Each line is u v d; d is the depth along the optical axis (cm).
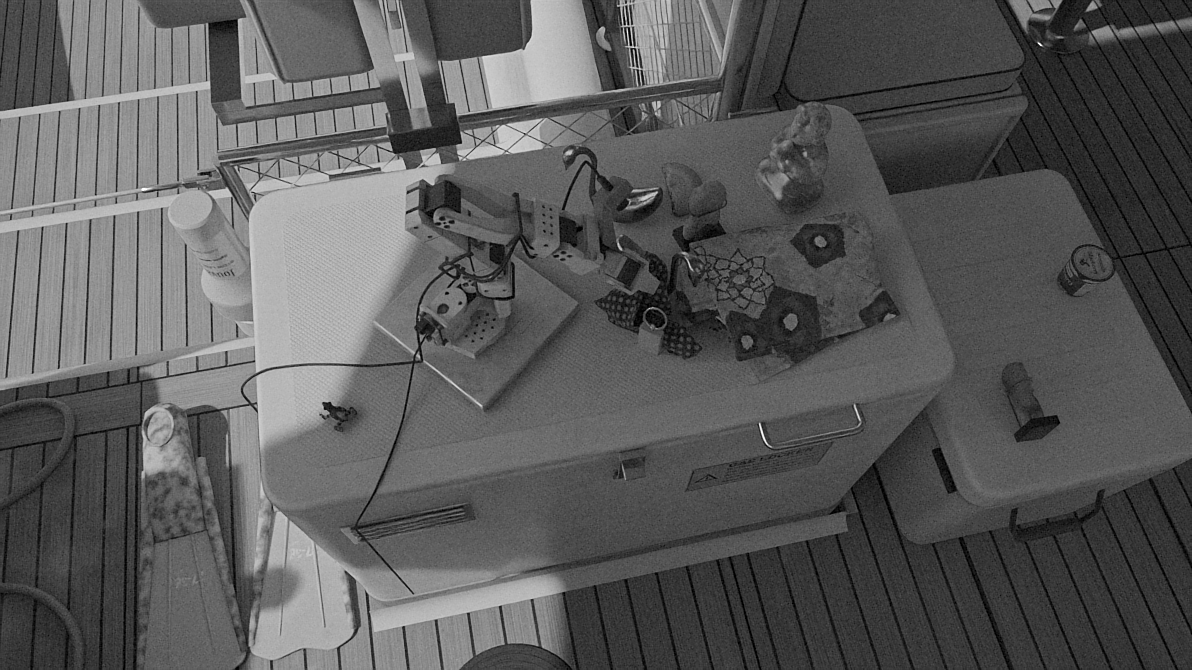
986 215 152.5
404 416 106.2
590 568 159.1
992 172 201.2
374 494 102.8
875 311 113.2
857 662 154.8
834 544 163.7
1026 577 161.8
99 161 257.7
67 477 165.9
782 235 113.2
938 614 158.6
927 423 142.3
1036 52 217.2
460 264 95.8
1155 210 197.7
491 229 90.4
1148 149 205.1
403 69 275.2
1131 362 141.0
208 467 167.3
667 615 157.5
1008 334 142.6
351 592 158.0
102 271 213.5
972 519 144.2
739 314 109.4
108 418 171.0
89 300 210.0
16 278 212.2
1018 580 161.6
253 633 153.3
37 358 203.3
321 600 156.3
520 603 157.9
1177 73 215.4
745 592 159.6
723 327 111.6
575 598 158.5
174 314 208.9
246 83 271.4
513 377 108.1
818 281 112.6
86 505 163.7
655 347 109.1
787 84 151.2
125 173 256.1
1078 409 137.2
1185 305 187.3
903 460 155.3
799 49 153.9
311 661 152.9
